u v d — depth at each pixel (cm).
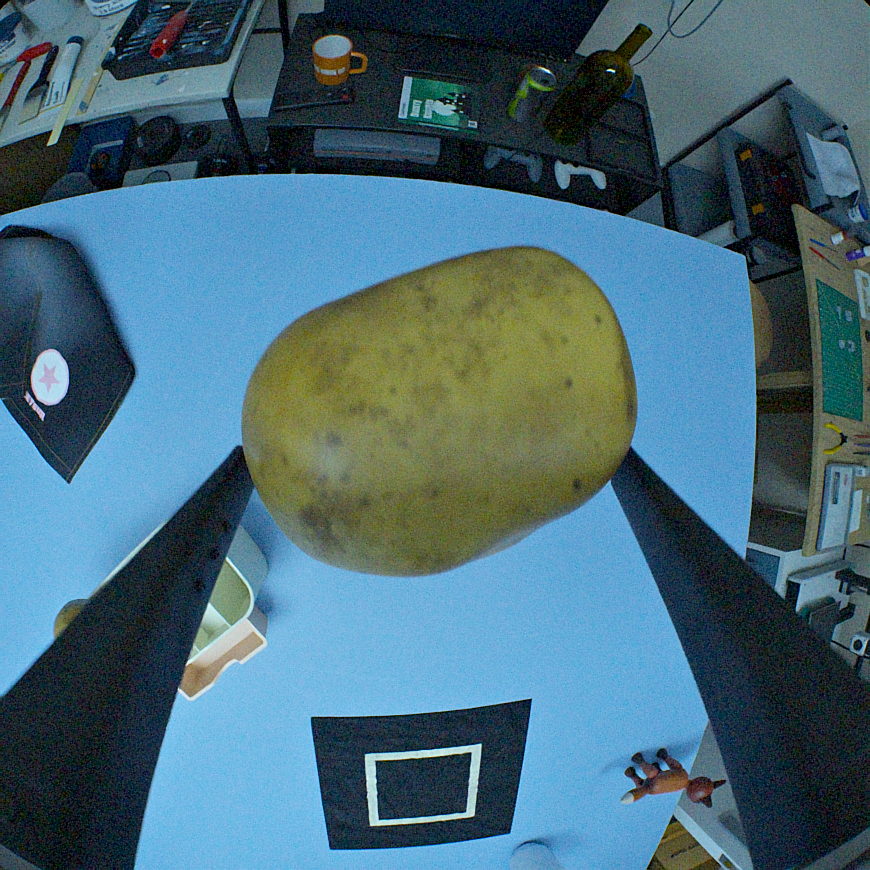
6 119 41.7
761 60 68.1
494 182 102.1
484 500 8.8
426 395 8.4
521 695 50.3
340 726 46.2
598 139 85.2
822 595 83.7
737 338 54.6
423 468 8.5
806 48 55.4
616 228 50.3
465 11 61.6
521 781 51.1
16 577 38.0
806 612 79.0
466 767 49.3
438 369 8.5
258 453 9.1
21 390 36.6
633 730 54.1
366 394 8.3
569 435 8.6
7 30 30.9
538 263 9.5
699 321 53.1
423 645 47.7
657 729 55.1
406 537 8.9
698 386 53.2
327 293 44.4
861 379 75.9
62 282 34.9
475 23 64.9
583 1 55.0
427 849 49.2
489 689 49.4
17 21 31.3
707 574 7.3
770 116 89.7
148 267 40.5
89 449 39.9
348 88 74.1
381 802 47.5
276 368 8.9
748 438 55.4
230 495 10.0
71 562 39.8
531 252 9.8
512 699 50.1
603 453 8.9
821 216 99.8
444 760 48.7
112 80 46.6
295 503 9.0
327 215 44.0
